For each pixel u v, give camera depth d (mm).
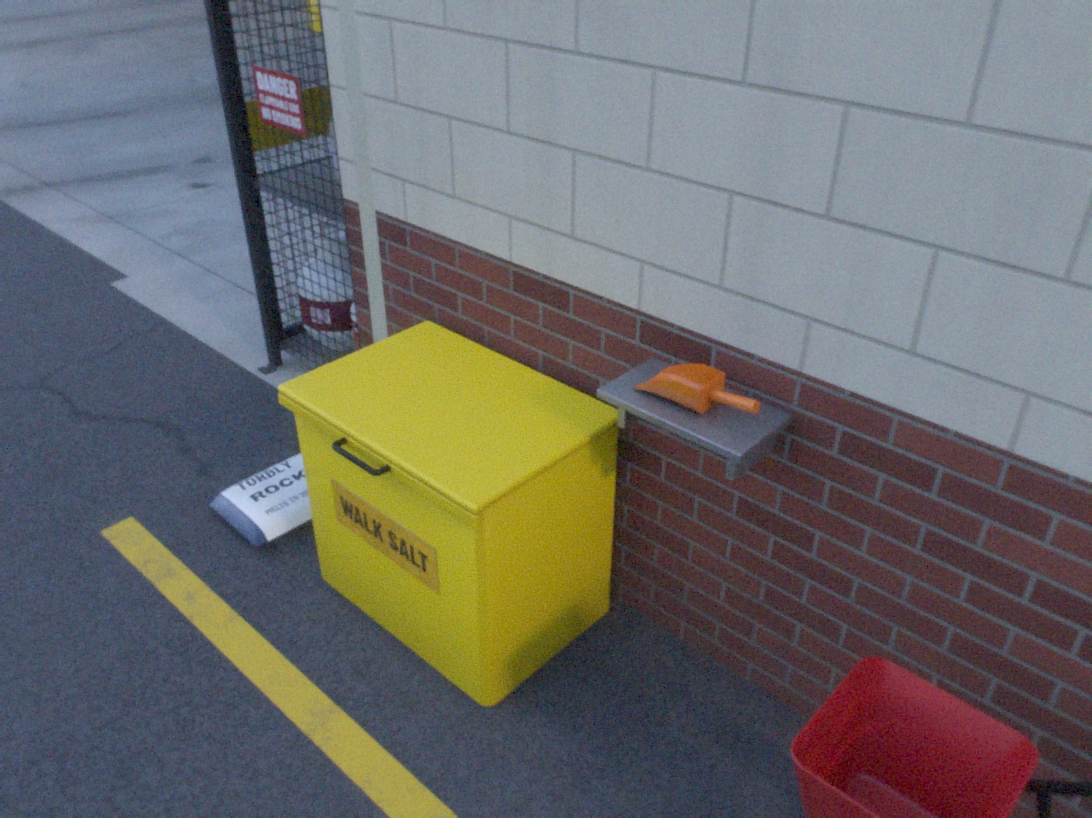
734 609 2228
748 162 1721
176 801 2017
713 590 2253
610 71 1859
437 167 2351
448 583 2104
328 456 2277
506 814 1989
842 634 2018
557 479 2070
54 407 3402
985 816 1503
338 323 3445
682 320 1984
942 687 1886
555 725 2188
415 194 2457
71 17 10616
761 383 1903
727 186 1774
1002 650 1754
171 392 3493
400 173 2467
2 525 2823
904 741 1613
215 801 2017
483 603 2047
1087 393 1461
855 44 1499
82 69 8276
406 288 2658
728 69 1675
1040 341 1480
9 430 3272
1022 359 1511
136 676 2316
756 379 1908
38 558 2694
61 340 3852
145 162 5935
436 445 2054
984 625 1759
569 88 1950
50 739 2156
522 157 2126
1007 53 1352
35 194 5411
